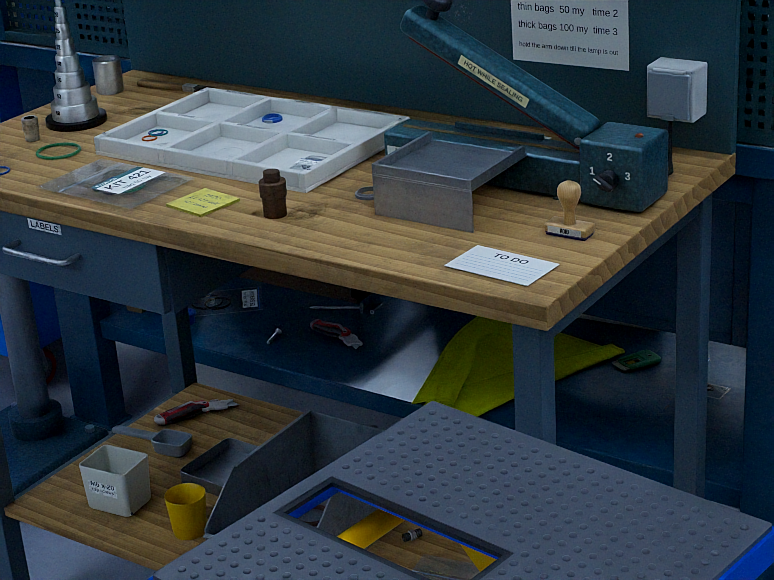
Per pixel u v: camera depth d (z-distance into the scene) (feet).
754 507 8.557
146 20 9.346
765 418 8.297
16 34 10.328
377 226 6.979
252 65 9.013
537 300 6.160
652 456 9.007
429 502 5.034
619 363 10.046
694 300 7.799
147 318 11.182
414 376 10.103
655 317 8.677
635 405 9.568
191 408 9.847
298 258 6.758
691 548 4.706
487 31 8.028
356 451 5.361
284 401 11.731
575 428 9.358
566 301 6.249
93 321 11.147
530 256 6.562
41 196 7.612
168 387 12.060
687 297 7.816
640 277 8.631
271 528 4.953
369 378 10.117
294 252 6.767
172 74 9.397
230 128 8.148
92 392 11.455
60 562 9.945
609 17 7.602
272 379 10.418
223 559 4.803
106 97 9.071
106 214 7.349
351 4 8.447
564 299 6.230
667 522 4.842
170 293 7.506
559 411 9.560
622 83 7.704
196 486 8.655
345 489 5.158
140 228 7.252
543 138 7.282
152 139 8.221
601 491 5.029
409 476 5.188
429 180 6.860
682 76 7.295
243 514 8.483
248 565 4.773
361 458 5.315
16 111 11.184
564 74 7.870
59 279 7.859
